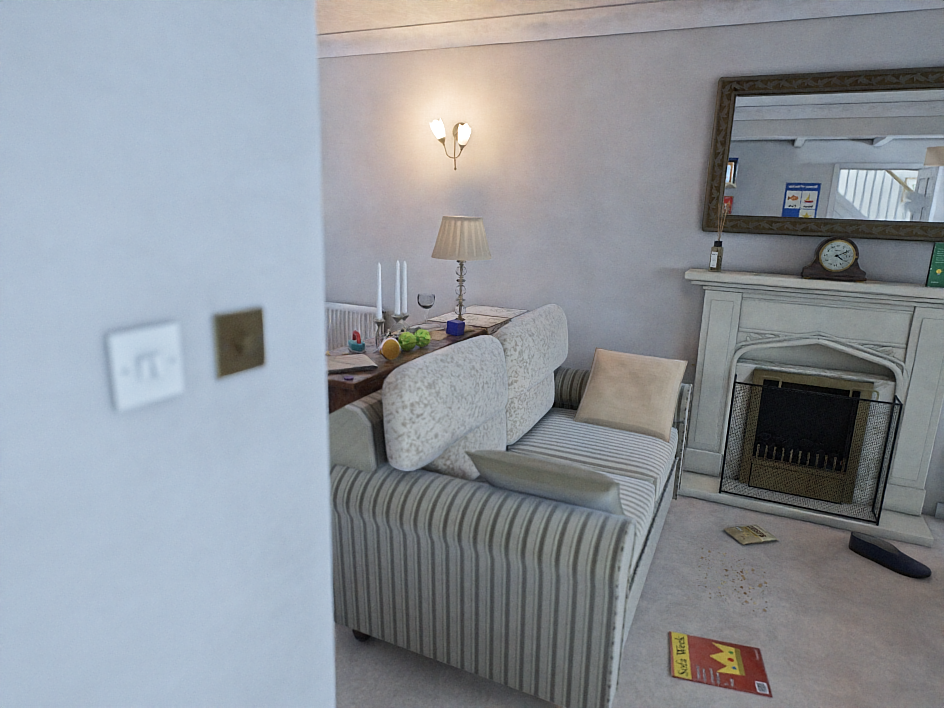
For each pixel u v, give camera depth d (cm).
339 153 391.5
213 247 76.4
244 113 78.2
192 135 71.6
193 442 77.4
